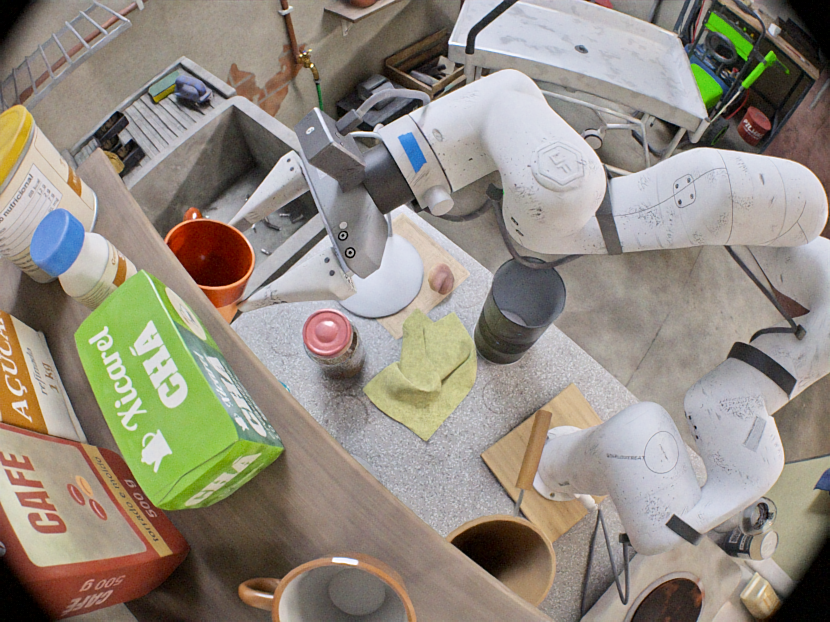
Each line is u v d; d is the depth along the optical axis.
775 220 0.258
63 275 0.199
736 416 0.316
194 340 0.196
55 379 0.224
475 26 1.095
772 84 1.938
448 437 0.674
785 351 0.305
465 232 1.836
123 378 0.171
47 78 0.770
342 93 1.924
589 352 1.629
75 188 0.257
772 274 0.373
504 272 0.600
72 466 0.157
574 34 1.393
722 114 2.189
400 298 0.757
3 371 0.162
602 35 1.406
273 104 1.645
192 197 1.126
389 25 1.784
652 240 0.346
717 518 0.300
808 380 0.291
